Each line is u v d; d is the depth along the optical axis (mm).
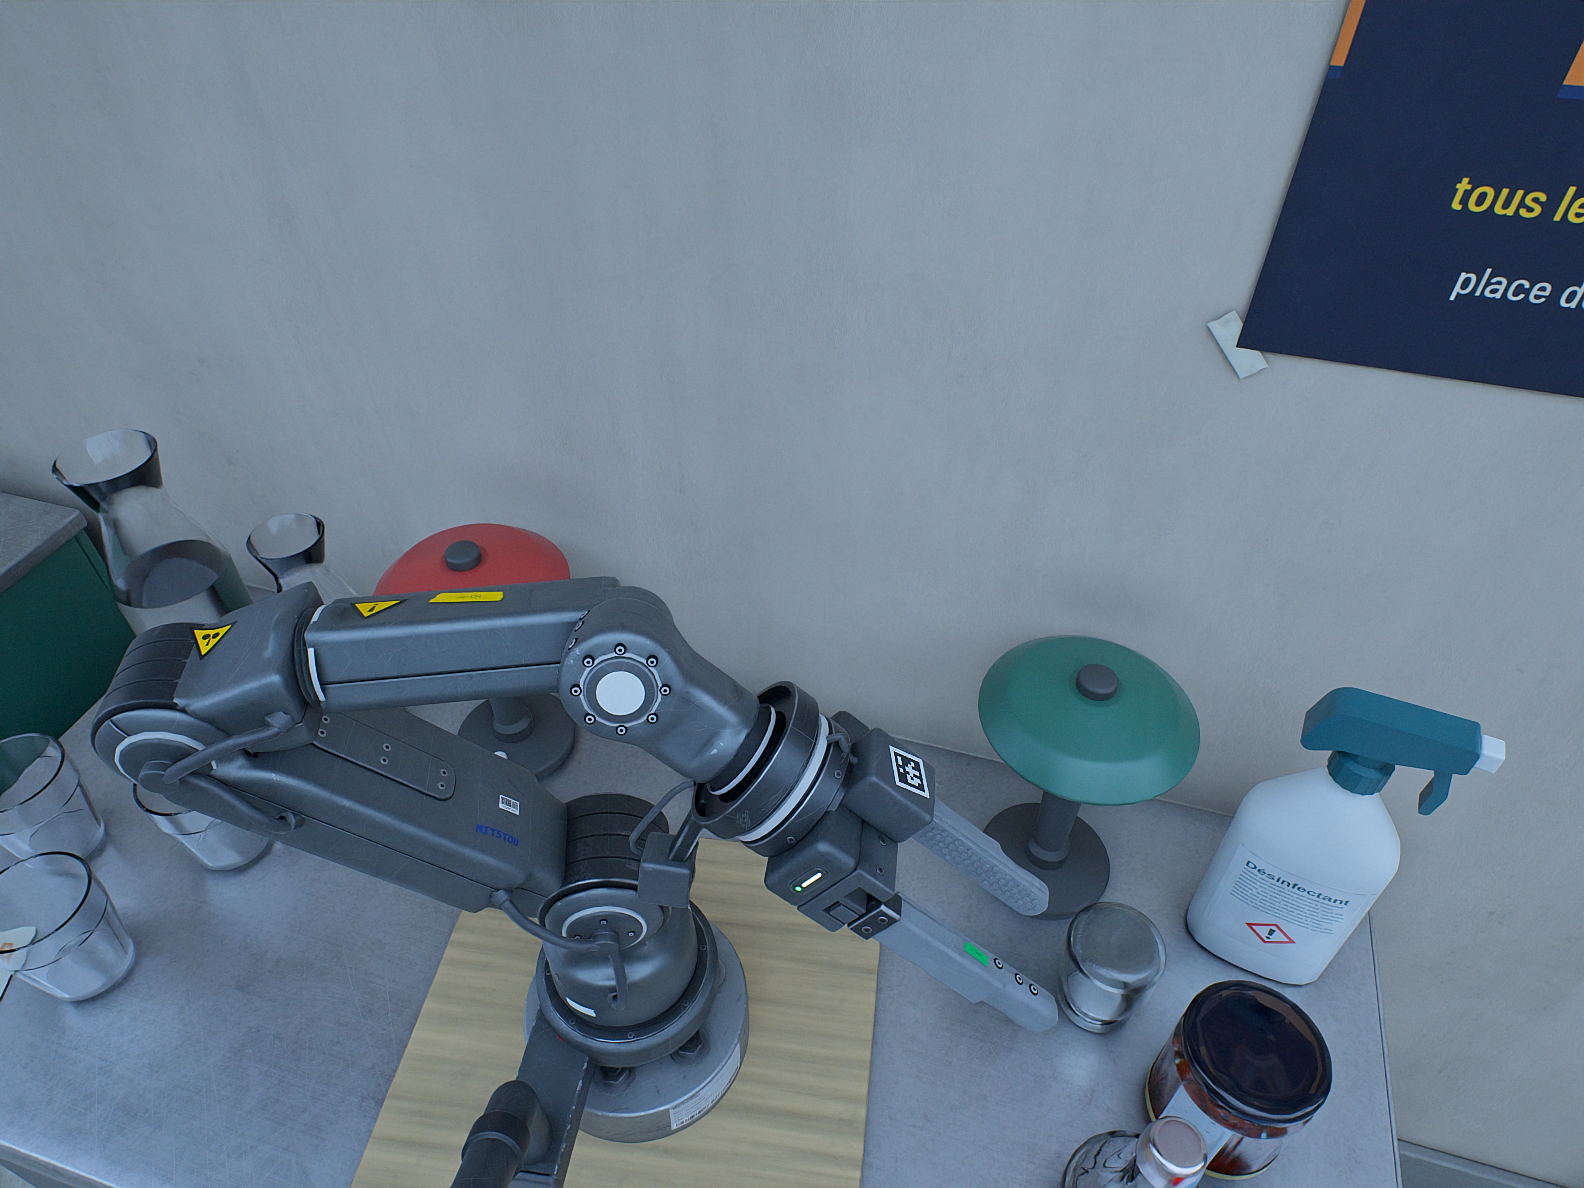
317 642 418
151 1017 734
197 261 784
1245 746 803
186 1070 708
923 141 569
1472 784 762
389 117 655
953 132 561
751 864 814
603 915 537
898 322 647
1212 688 773
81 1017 734
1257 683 757
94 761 897
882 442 711
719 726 405
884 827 424
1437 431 593
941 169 576
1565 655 667
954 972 434
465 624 422
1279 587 696
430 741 515
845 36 544
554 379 759
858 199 601
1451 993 933
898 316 644
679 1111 649
